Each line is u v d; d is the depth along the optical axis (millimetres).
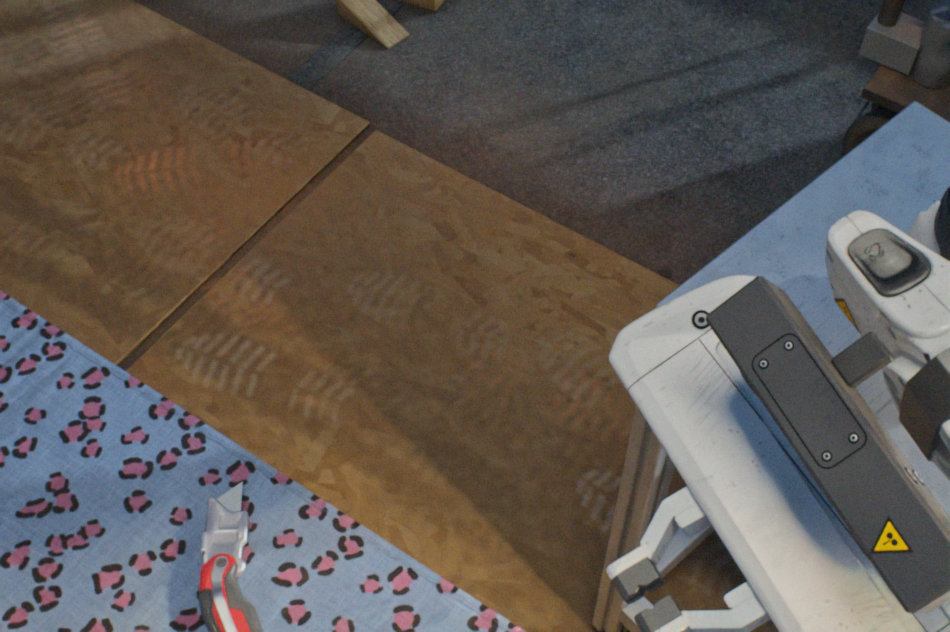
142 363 1970
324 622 832
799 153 2268
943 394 447
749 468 480
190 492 890
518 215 2161
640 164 2249
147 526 874
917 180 1179
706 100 2349
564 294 2058
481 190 2196
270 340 1998
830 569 458
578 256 2107
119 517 878
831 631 451
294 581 850
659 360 506
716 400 493
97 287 2060
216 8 2498
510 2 2516
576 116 2322
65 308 2034
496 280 2075
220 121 2293
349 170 2222
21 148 2249
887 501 398
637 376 506
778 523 469
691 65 2407
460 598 843
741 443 484
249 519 877
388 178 2211
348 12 2453
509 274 2083
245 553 862
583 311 2037
